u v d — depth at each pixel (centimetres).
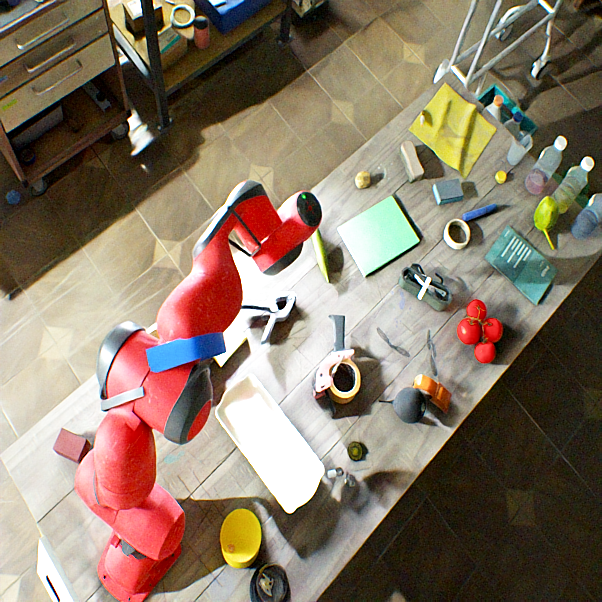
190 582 150.2
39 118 267.8
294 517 158.5
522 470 249.5
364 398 172.9
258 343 175.6
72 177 277.9
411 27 338.2
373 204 198.6
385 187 201.7
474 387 178.1
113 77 263.5
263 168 291.7
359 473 164.7
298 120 305.1
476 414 256.3
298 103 309.2
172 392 97.6
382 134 210.0
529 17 351.9
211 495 158.3
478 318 179.5
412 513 237.9
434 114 215.8
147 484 108.2
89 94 275.0
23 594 212.6
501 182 207.1
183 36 279.0
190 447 162.3
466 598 228.4
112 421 100.0
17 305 252.0
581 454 254.9
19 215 267.7
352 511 160.8
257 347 175.1
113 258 264.9
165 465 159.9
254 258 127.1
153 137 291.2
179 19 292.0
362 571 227.8
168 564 150.1
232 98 305.5
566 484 249.3
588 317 280.4
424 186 203.6
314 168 295.1
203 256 110.1
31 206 270.0
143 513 118.0
